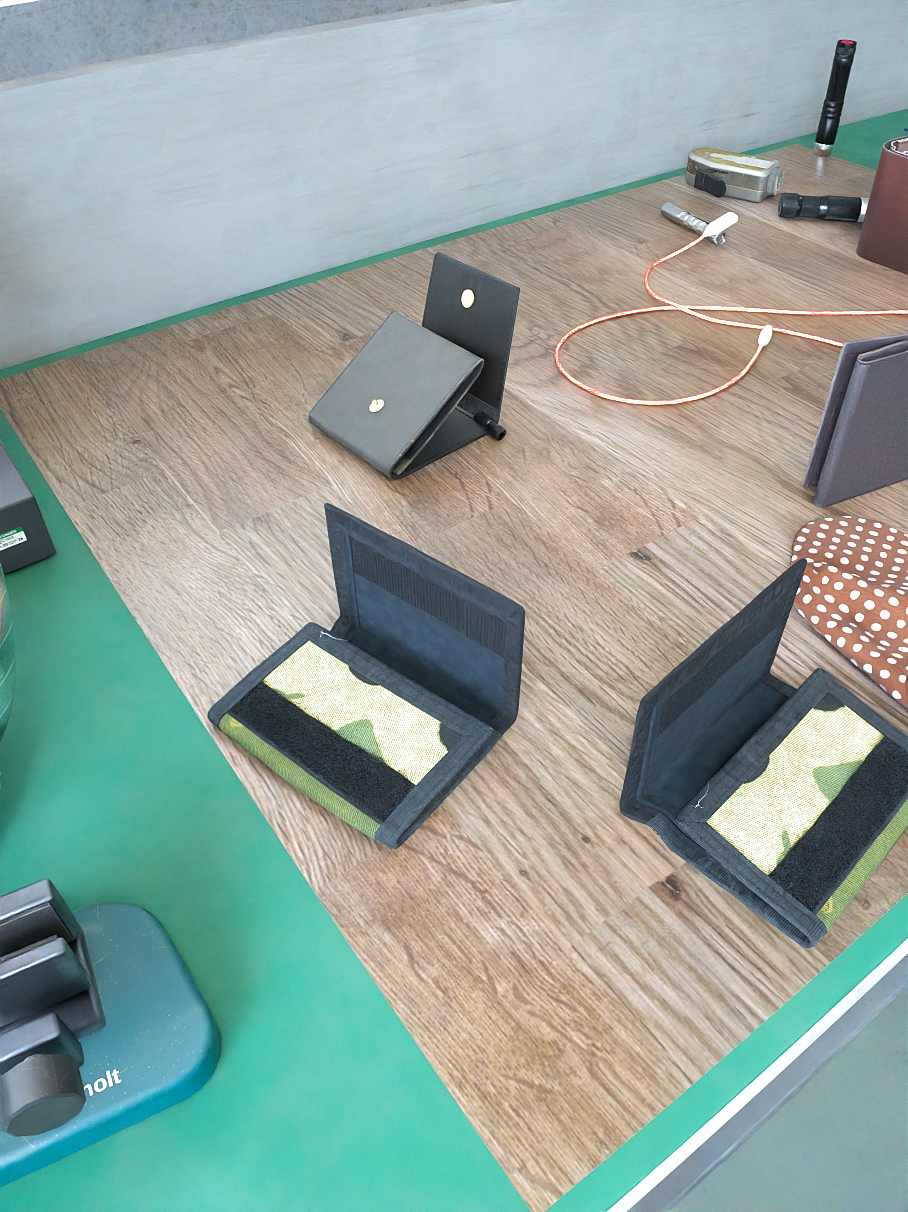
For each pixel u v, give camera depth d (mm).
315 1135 333
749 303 817
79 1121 317
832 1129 1086
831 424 580
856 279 854
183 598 546
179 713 482
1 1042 292
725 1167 1060
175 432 678
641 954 381
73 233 749
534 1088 343
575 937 388
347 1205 316
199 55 726
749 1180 1049
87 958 336
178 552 577
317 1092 344
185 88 735
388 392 642
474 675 472
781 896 385
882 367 532
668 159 1094
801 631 517
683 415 683
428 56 841
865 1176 1047
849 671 494
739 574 553
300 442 664
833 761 433
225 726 463
